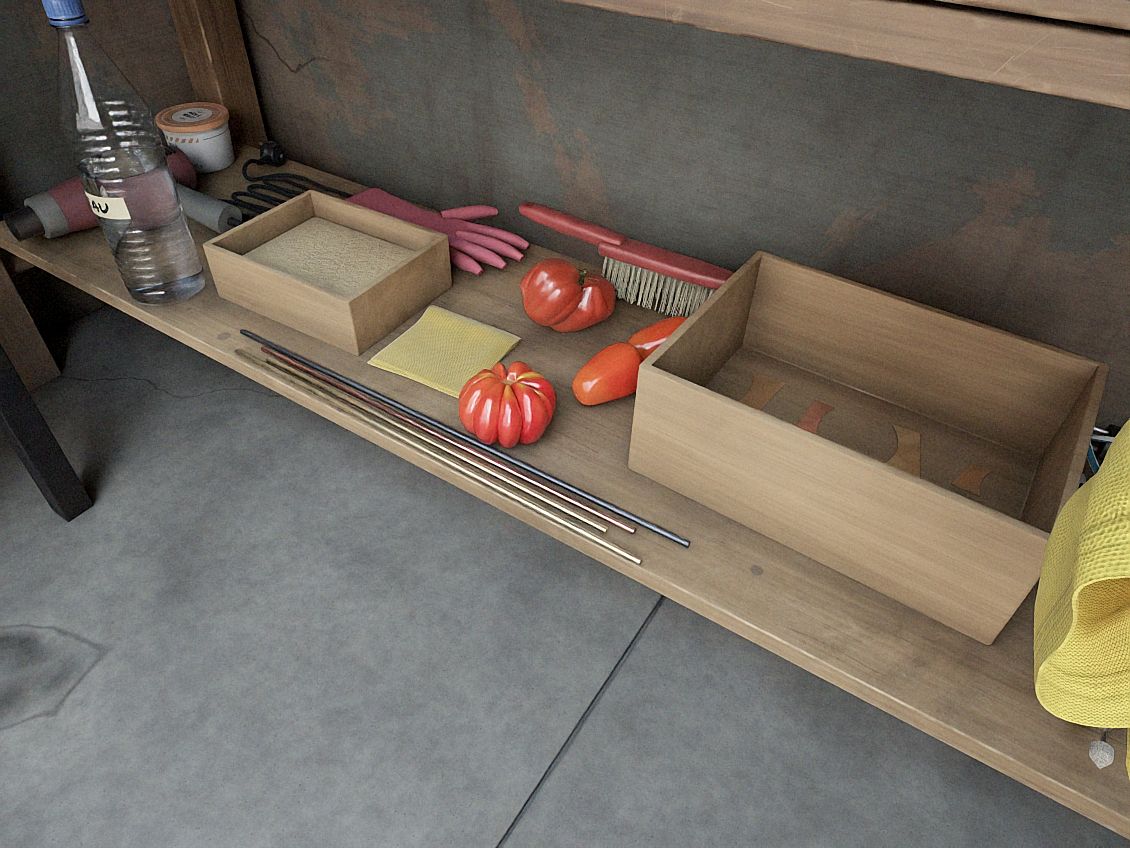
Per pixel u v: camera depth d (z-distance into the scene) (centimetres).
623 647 83.5
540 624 85.5
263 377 80.3
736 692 79.8
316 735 75.5
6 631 83.5
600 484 68.9
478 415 68.8
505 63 99.7
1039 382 67.4
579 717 77.5
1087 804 49.3
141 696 78.2
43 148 113.4
